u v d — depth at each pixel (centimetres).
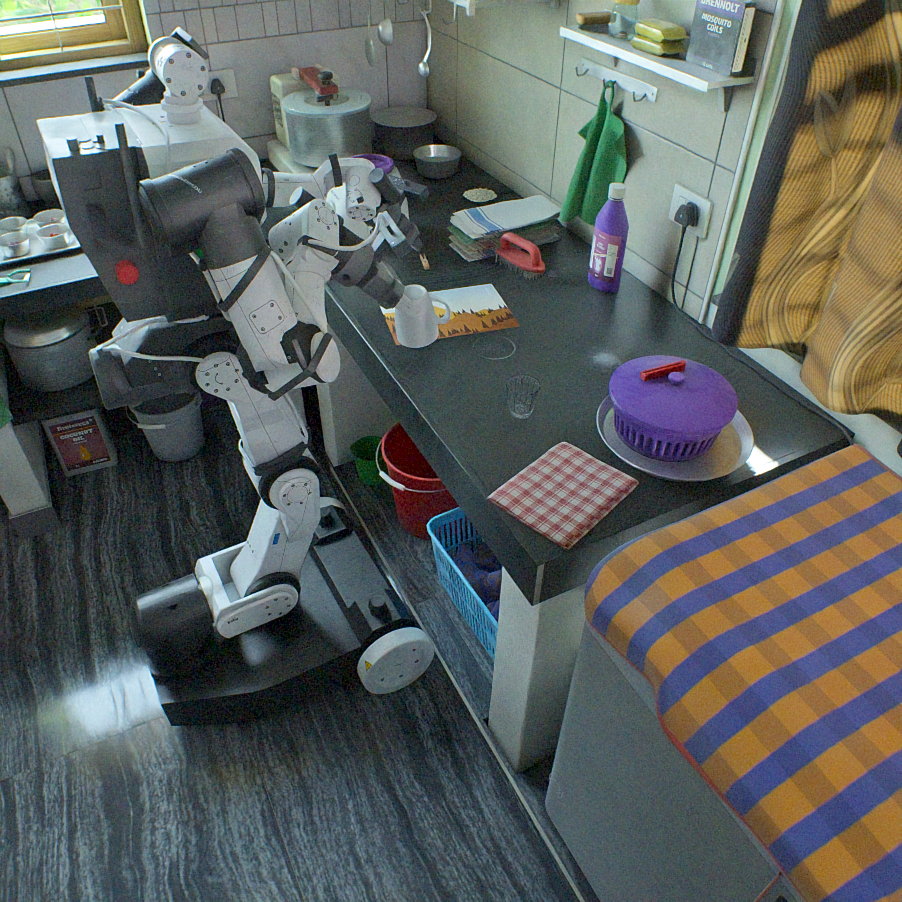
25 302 188.6
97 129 110.6
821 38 112.1
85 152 103.3
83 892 157.3
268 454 157.6
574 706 129.9
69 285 191.2
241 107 241.5
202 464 260.2
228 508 244.4
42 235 204.8
